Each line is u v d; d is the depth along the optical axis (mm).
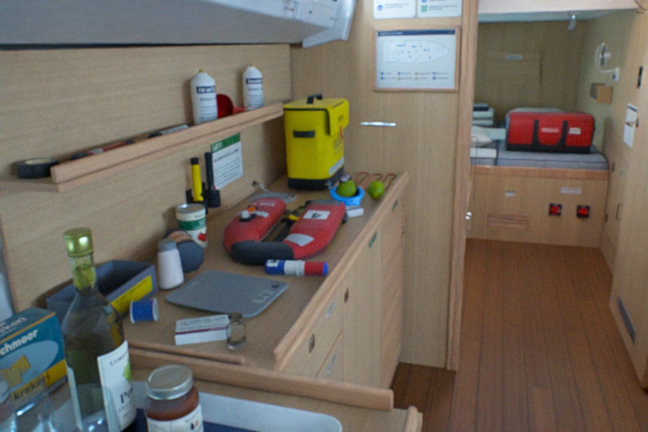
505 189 3971
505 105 5785
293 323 1038
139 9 962
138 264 1220
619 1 3288
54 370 880
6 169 989
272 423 780
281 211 1666
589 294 3198
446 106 2180
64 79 1107
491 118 5246
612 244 3522
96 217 1225
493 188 3994
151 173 1412
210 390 878
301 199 1937
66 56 1108
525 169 3888
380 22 2162
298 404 839
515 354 2607
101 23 971
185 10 1079
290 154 2011
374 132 2294
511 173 3924
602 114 4153
